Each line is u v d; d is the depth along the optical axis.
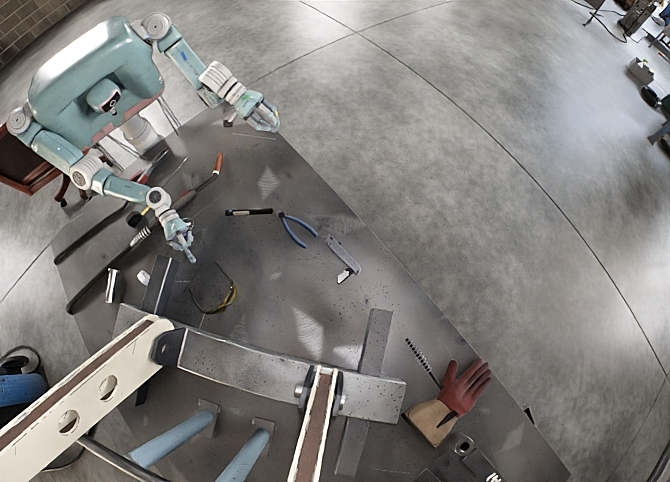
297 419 0.755
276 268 0.882
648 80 2.303
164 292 0.819
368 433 0.743
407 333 0.826
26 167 1.223
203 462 0.705
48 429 0.291
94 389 0.415
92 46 0.557
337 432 0.744
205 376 0.714
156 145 1.022
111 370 0.468
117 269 0.878
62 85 0.546
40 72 0.546
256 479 0.696
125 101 0.775
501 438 0.721
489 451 0.711
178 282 0.867
